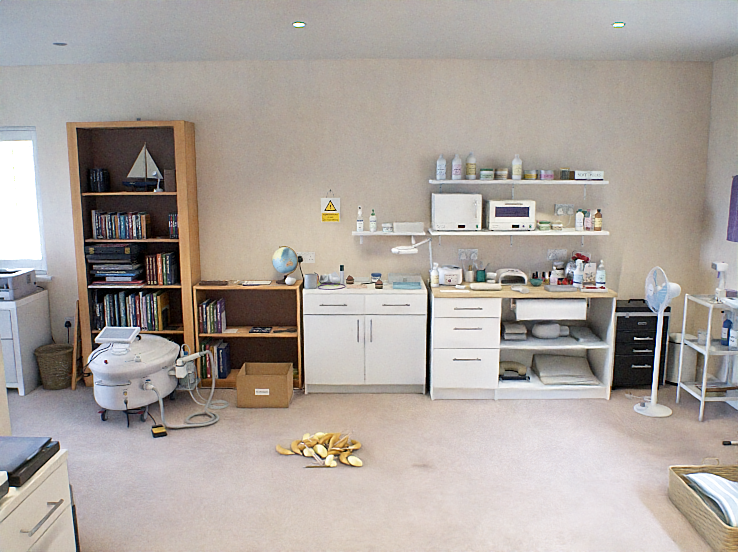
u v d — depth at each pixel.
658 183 4.939
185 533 2.972
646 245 5.021
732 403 4.507
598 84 4.822
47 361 5.026
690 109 4.841
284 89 4.866
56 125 4.934
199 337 4.925
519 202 4.693
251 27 3.680
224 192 5.003
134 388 4.182
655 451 3.808
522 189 4.964
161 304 4.914
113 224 4.802
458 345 4.604
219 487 3.410
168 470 3.600
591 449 3.850
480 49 4.403
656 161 4.911
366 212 5.012
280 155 4.949
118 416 4.382
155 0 3.043
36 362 4.950
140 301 4.885
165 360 4.348
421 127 4.897
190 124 4.792
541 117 4.871
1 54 4.379
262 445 3.934
